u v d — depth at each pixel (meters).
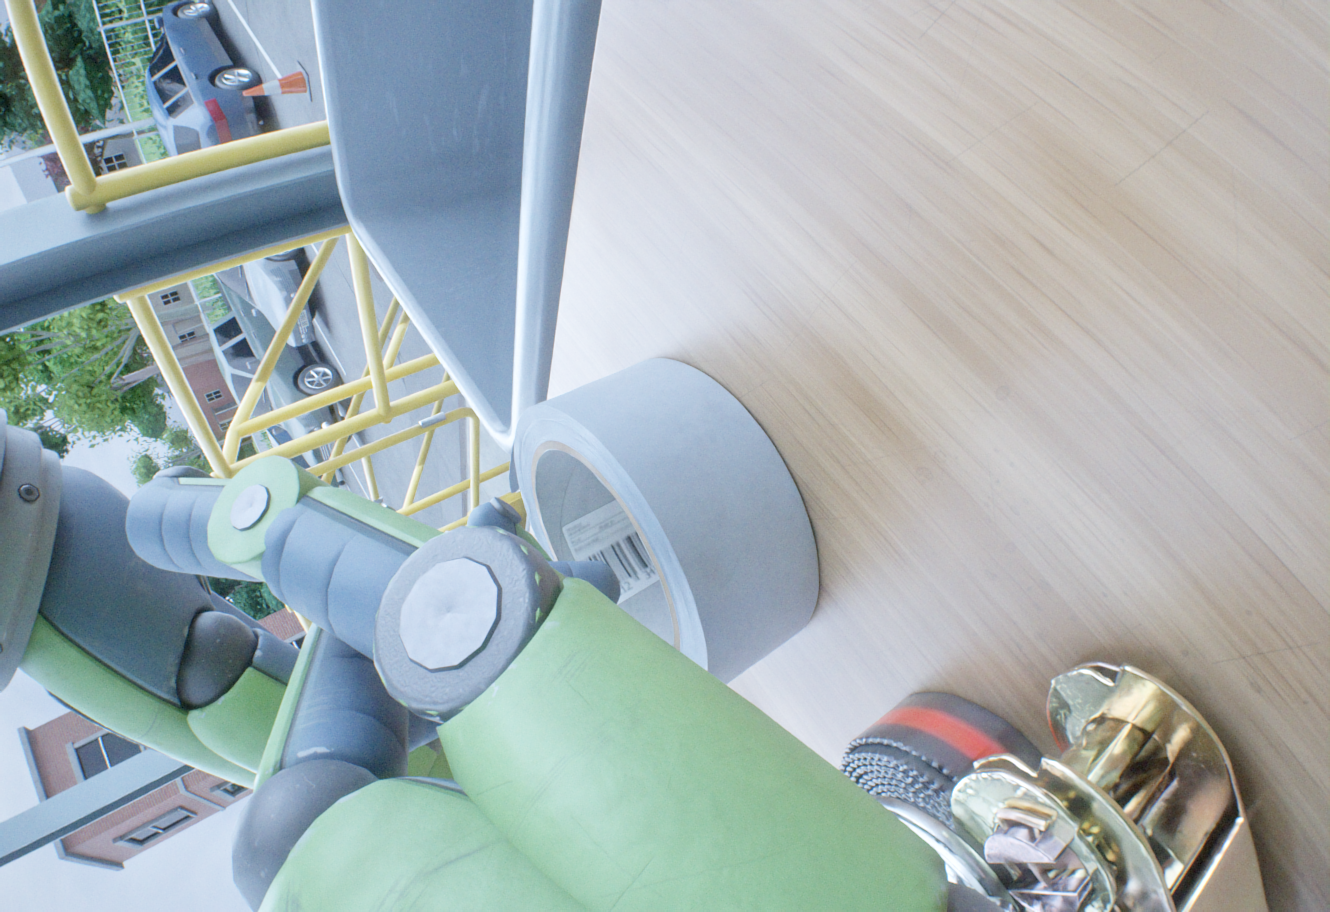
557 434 0.217
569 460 0.256
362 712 0.083
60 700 0.138
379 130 1.017
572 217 0.247
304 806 0.064
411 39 0.936
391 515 0.091
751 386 0.204
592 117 0.214
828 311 0.168
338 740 0.074
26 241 1.147
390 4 0.883
